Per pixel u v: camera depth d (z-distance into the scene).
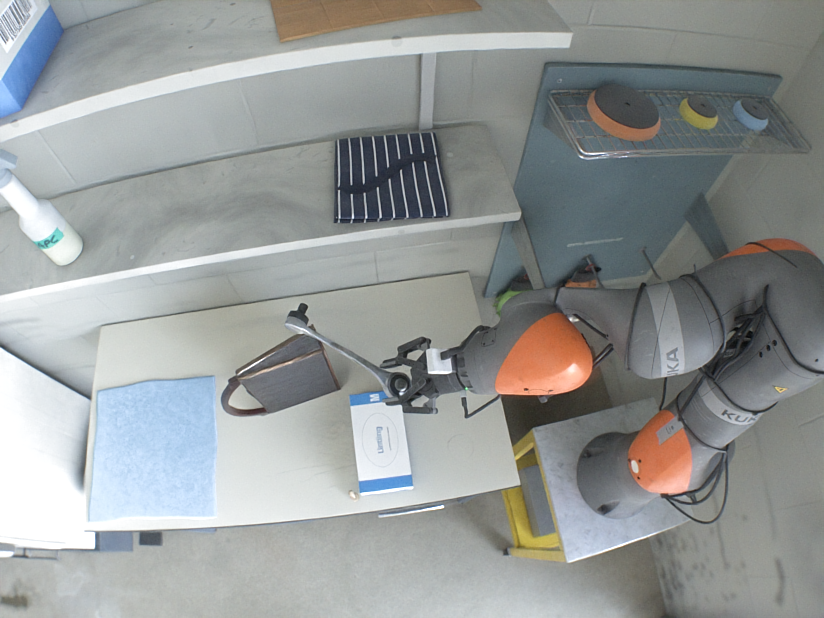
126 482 1.070
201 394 1.187
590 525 1.081
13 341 1.298
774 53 0.735
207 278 1.191
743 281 0.544
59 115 0.438
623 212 1.170
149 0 0.548
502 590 1.653
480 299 1.534
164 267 0.728
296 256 1.174
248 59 0.441
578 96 0.804
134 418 1.154
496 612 1.612
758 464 1.080
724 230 1.154
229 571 1.704
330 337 1.265
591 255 1.343
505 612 1.610
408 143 0.812
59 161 0.758
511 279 1.407
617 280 1.569
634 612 1.565
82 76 0.455
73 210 0.789
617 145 0.939
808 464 0.890
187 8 0.516
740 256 0.562
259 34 0.465
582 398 2.029
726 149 0.723
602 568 1.667
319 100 0.773
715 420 0.656
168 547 1.743
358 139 0.821
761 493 1.062
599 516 1.091
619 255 1.374
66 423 1.497
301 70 0.712
